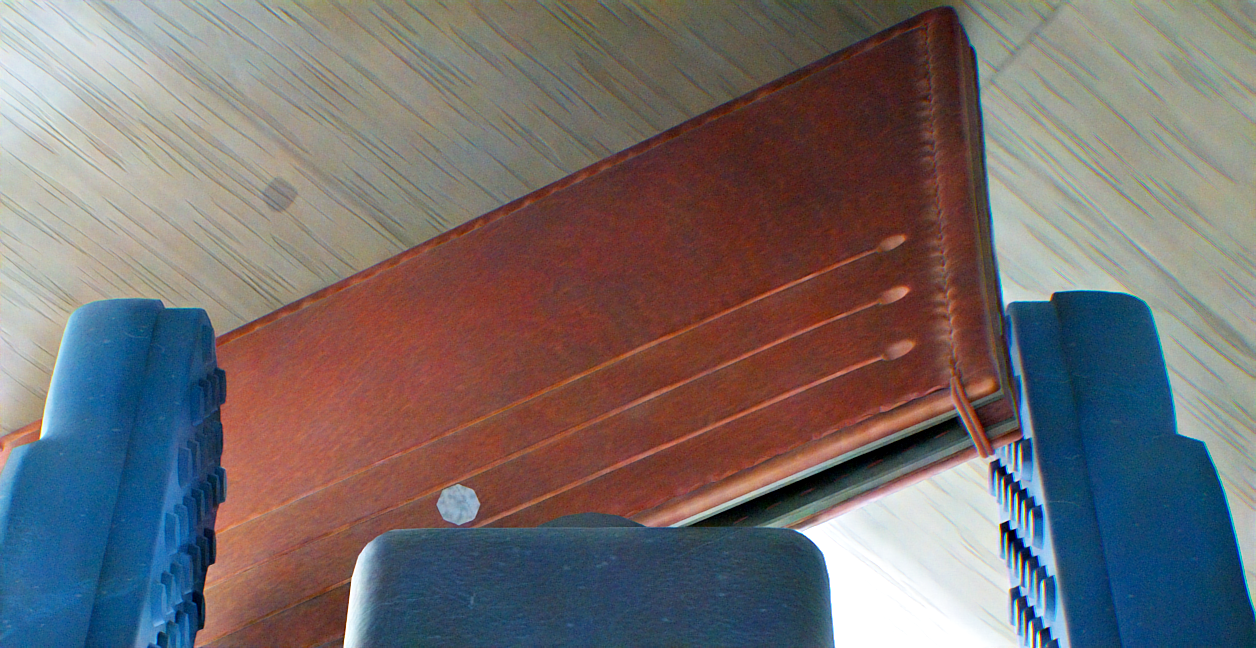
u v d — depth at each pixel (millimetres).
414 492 265
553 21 308
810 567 186
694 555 186
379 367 294
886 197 269
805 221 273
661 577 184
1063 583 227
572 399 265
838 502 238
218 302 324
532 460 259
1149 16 302
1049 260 314
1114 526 231
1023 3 303
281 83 313
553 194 311
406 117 314
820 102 296
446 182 316
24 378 330
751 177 288
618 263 285
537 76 311
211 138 316
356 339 303
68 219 322
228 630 260
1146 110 306
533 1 307
